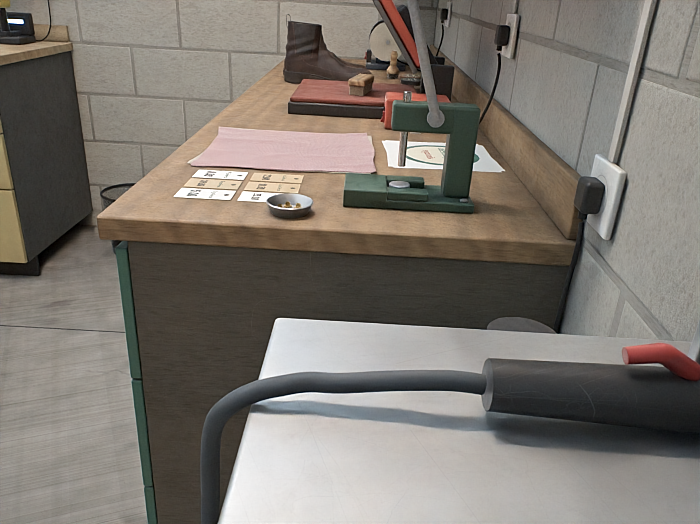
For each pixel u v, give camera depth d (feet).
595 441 1.105
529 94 3.679
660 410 1.080
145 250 2.775
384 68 7.941
